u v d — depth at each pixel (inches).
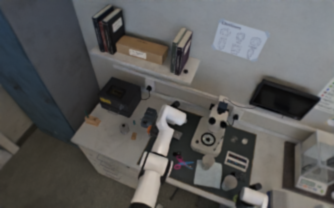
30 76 48.61
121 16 45.40
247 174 51.21
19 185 74.68
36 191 74.04
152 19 45.50
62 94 57.55
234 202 46.58
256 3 34.94
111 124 57.98
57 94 55.54
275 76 44.77
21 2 36.86
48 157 83.23
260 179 50.52
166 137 35.60
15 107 77.33
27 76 49.31
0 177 75.69
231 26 39.90
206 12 39.72
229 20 39.21
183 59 42.97
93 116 56.52
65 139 81.10
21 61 44.47
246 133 59.19
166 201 76.07
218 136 55.20
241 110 55.31
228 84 51.82
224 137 57.86
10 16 35.75
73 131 69.17
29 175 77.61
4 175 76.40
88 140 54.22
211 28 41.95
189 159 52.91
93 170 81.53
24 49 41.35
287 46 38.59
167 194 77.78
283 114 47.89
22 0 36.91
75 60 58.25
